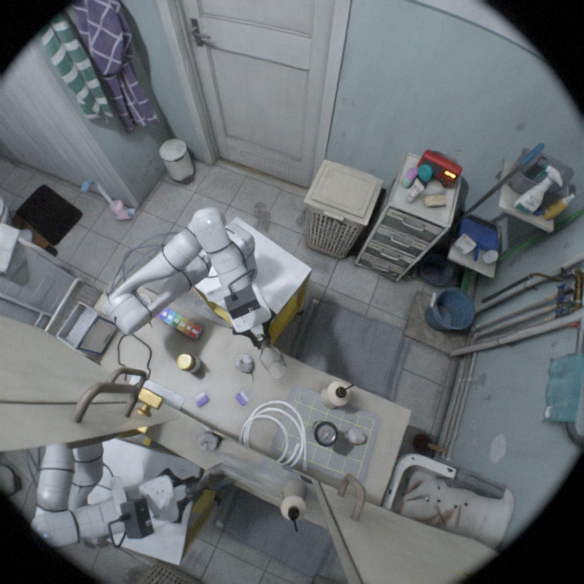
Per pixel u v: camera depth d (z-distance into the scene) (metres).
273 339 1.700
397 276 1.985
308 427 0.931
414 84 1.191
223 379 0.986
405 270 1.845
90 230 2.193
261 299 0.754
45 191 2.326
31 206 2.269
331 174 1.659
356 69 1.245
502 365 1.403
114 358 1.010
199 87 1.776
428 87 1.174
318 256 2.100
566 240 1.235
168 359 1.009
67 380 0.343
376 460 0.897
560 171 1.160
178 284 0.817
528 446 1.014
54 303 1.546
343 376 1.818
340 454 0.903
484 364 1.564
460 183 1.532
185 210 2.238
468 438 1.421
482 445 1.292
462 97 1.142
